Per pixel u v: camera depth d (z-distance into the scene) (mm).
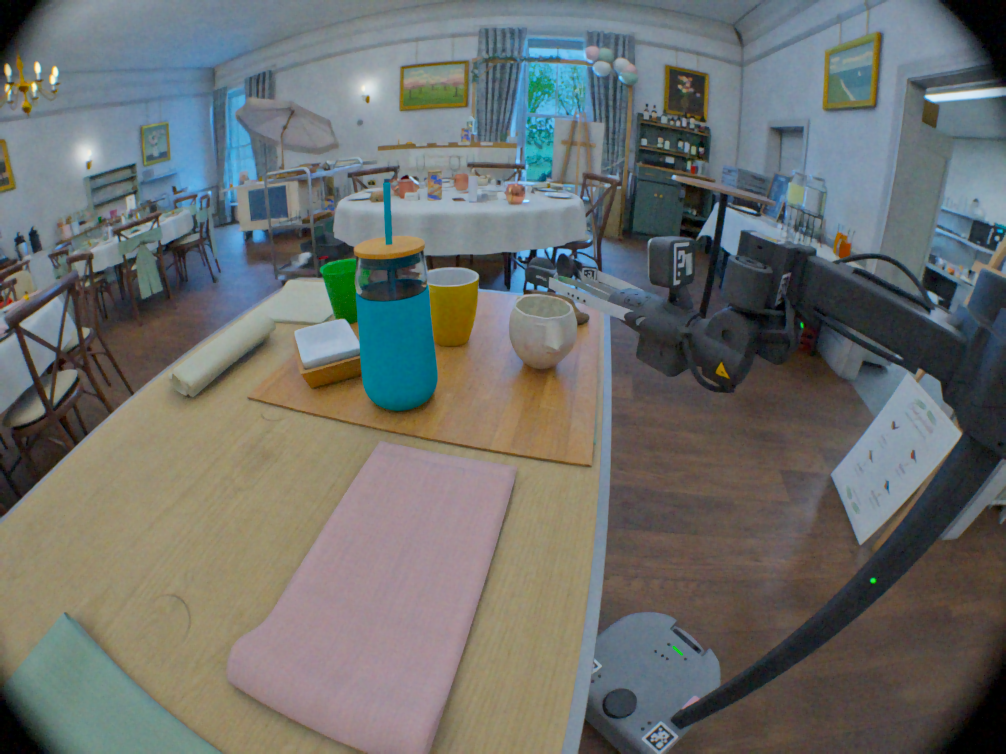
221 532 336
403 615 288
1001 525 866
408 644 265
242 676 201
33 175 2376
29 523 258
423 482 418
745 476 1434
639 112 4296
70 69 2160
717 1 2592
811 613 868
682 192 4179
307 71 4711
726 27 3178
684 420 1751
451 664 253
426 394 509
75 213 3216
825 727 540
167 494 363
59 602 201
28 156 2218
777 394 1938
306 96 4952
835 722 540
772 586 992
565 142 3174
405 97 4776
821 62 1845
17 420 759
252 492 389
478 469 440
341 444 467
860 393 1955
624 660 737
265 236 4910
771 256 302
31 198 2452
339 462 442
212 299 2950
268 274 3422
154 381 558
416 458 450
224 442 451
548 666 258
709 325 346
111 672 168
